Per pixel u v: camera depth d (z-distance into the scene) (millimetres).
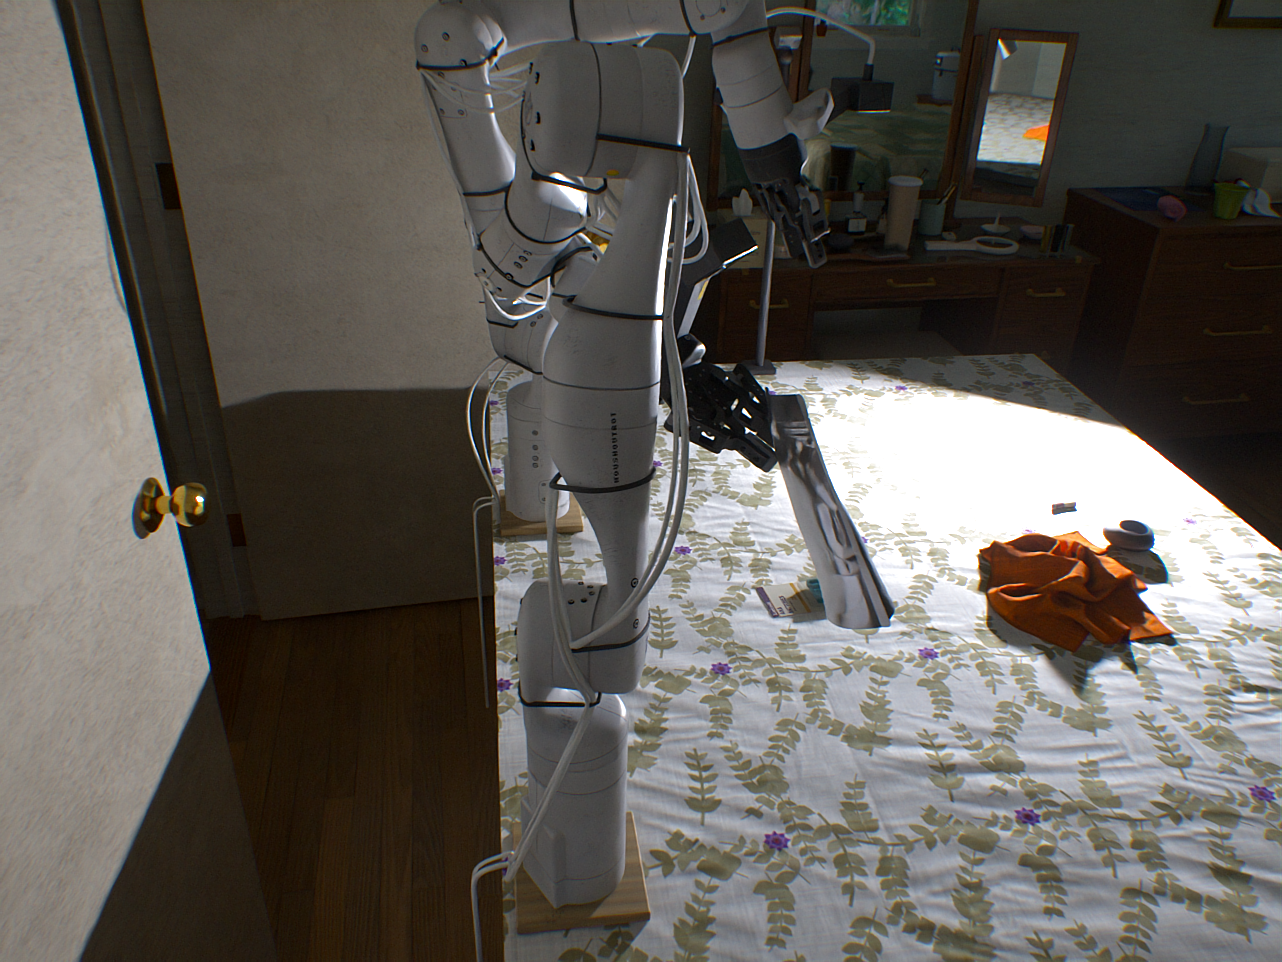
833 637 1356
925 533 1592
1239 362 3105
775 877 1014
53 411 977
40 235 956
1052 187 3208
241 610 2495
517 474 1542
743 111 1137
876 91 1176
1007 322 2897
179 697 1282
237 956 1491
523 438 1504
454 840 1928
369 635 2464
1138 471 1791
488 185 1270
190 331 2156
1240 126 3228
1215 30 3061
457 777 2068
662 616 1387
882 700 1248
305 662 2370
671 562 1503
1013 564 1479
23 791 916
